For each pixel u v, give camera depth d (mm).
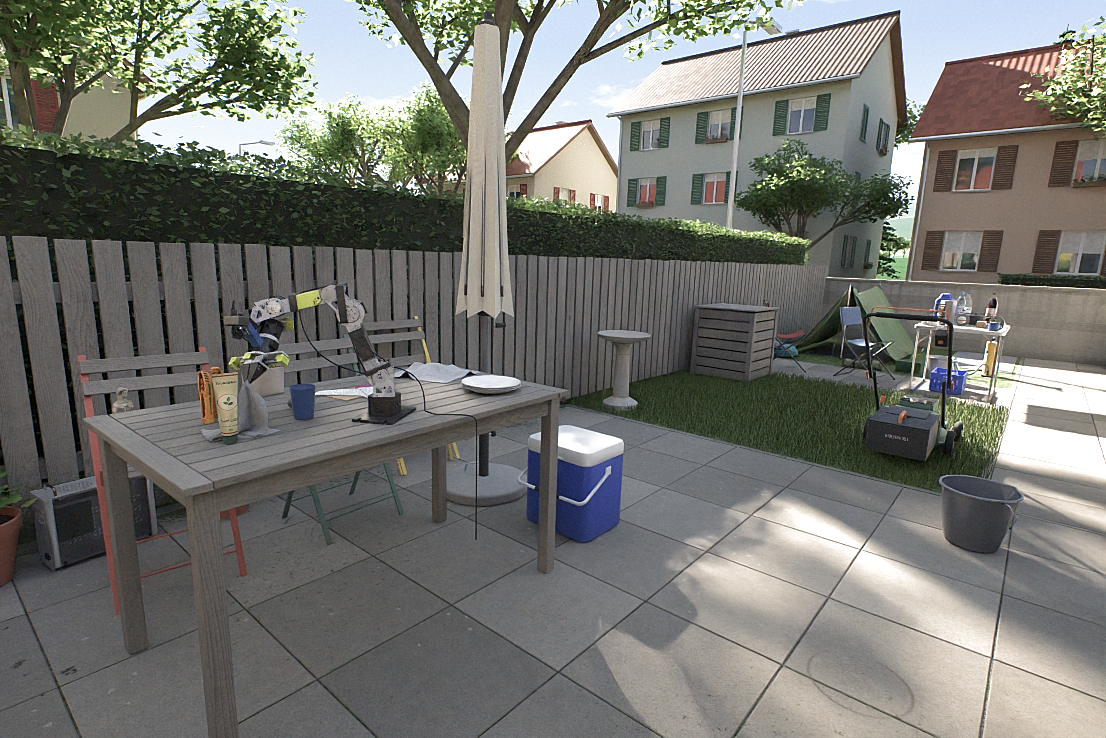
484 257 2769
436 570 2272
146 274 2482
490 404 1921
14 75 8442
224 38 9373
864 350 8738
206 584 1258
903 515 2921
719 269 6783
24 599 2003
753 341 5919
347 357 2760
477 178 2712
